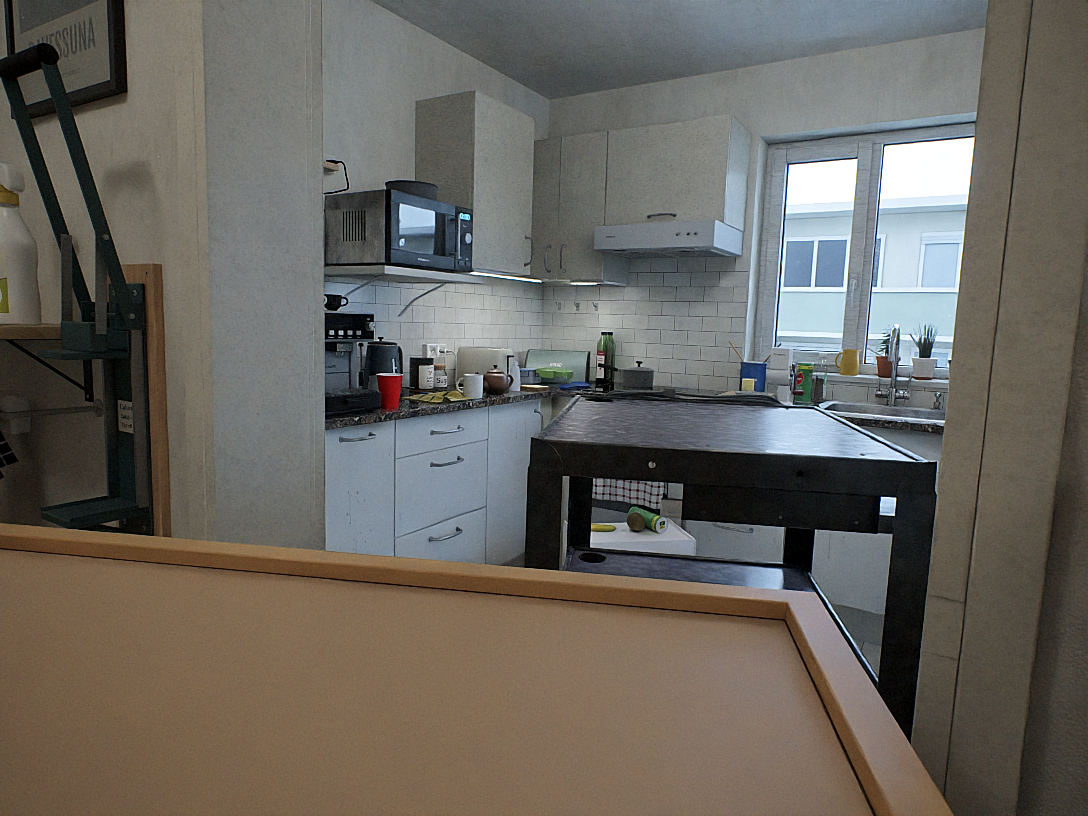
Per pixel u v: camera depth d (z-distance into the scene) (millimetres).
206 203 943
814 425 1299
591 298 3828
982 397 483
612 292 3756
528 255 3247
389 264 2512
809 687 418
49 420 1279
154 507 1079
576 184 3455
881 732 349
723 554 2953
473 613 508
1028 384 469
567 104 3812
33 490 1341
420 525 2570
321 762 333
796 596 524
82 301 1056
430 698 392
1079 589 475
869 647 2693
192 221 963
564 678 419
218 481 994
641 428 1188
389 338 2971
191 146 950
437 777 325
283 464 1086
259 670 417
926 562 947
